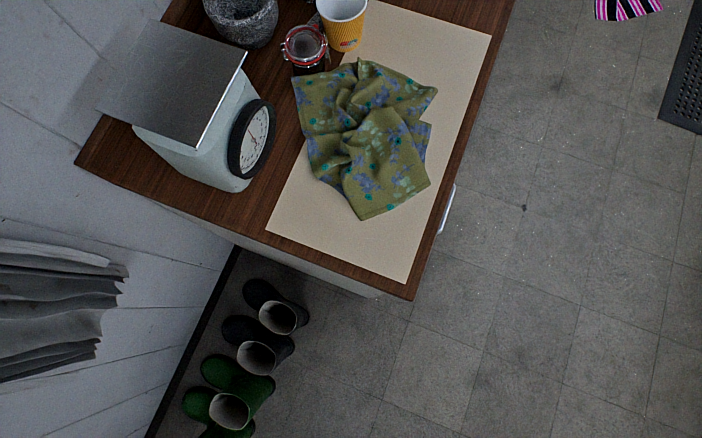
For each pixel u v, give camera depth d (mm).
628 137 1600
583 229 1504
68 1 497
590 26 1742
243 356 1128
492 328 1417
